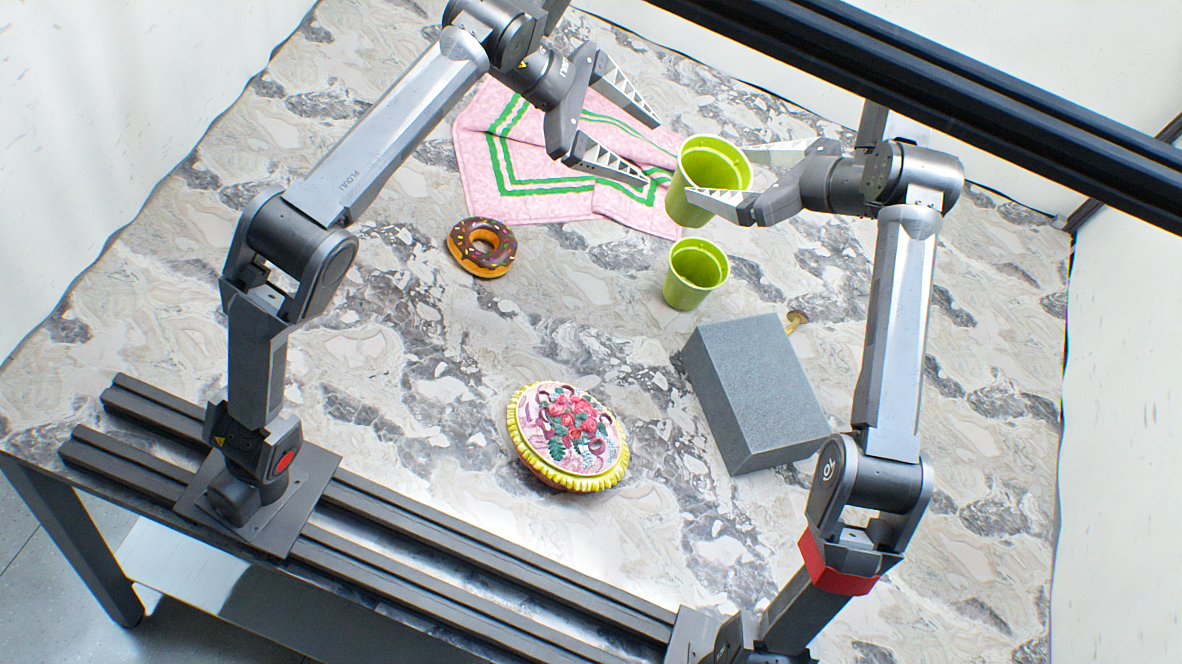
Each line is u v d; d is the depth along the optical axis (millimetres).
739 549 1243
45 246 1126
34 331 2116
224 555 1740
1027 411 1480
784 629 909
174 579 1699
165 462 1087
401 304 1315
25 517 1913
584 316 1376
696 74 1705
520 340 1330
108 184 1198
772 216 970
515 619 1088
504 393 1281
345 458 1181
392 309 1307
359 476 1132
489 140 1503
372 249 1350
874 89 331
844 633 1217
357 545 1089
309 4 1553
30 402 1126
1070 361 1543
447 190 1437
